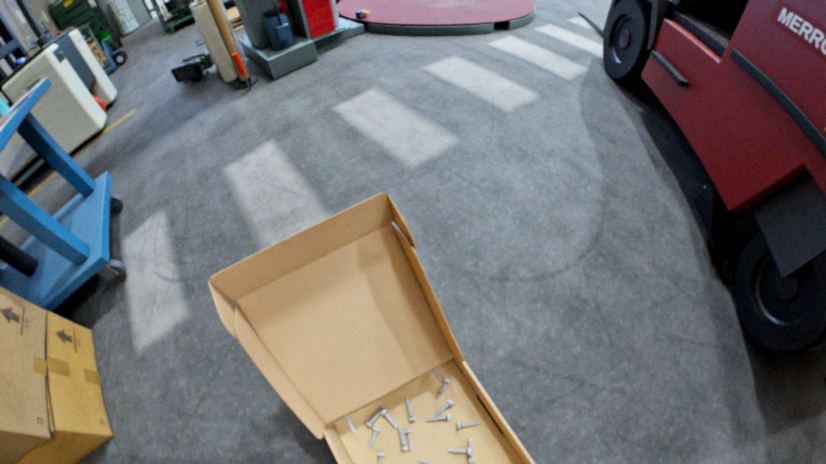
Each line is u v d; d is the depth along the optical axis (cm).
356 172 98.3
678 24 80.9
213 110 136.2
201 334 68.0
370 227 48.0
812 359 39.8
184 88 162.6
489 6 183.2
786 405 36.4
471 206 86.8
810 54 25.3
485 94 122.0
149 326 69.1
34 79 91.2
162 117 142.5
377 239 49.4
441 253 78.5
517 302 68.9
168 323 69.8
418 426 54.3
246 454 50.7
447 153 100.7
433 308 51.1
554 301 68.0
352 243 48.2
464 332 65.9
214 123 127.9
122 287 77.1
